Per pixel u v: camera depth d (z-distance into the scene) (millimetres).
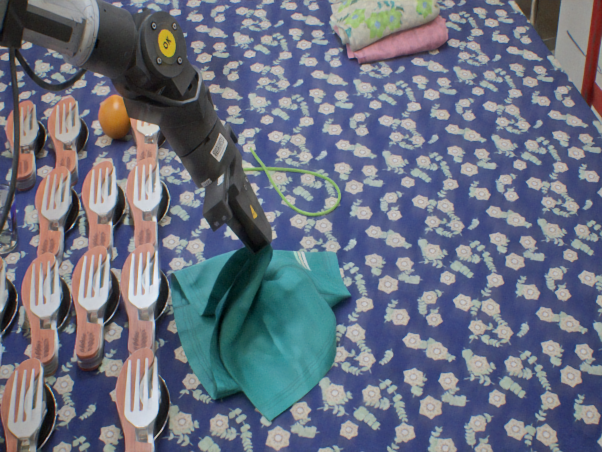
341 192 1271
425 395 1016
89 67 911
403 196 1265
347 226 1220
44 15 852
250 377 1025
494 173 1302
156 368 987
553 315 1102
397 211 1242
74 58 895
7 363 1047
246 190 1047
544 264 1166
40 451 959
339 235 1207
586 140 1361
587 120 1398
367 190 1274
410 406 1005
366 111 1413
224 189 980
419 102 1431
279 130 1377
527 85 1468
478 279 1147
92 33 887
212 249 1188
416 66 1507
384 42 1517
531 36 1581
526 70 1501
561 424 984
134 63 933
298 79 1478
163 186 1258
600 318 1097
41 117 1407
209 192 992
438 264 1167
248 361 1046
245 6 1654
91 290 1082
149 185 1219
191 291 1123
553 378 1031
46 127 1387
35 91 1460
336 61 1517
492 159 1326
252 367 1039
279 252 1156
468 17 1627
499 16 1631
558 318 1098
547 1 2901
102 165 1248
